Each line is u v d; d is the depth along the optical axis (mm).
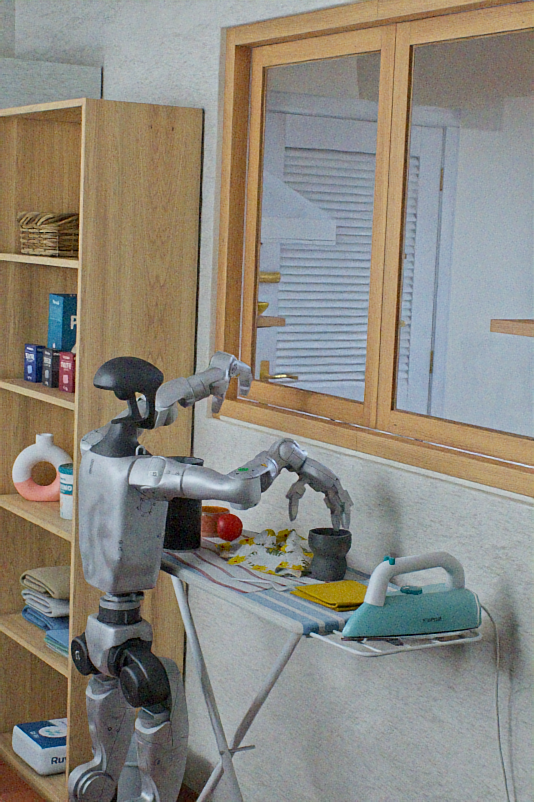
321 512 3230
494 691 2680
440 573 2868
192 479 2751
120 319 3571
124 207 3538
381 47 3106
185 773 3829
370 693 3087
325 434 3243
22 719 4208
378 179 3129
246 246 3617
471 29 2848
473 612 2608
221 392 3181
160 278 3617
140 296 3593
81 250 3492
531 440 2735
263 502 3445
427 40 2968
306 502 3282
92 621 2965
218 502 3633
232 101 3557
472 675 2792
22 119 3976
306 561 2970
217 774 3246
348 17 3119
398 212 3070
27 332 4064
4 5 4677
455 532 2824
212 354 3668
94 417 3566
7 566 4121
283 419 3394
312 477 2873
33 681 4211
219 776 3250
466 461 2819
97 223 3505
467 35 2859
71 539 3595
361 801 3128
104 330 3551
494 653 2734
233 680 3594
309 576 2929
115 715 3085
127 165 3528
